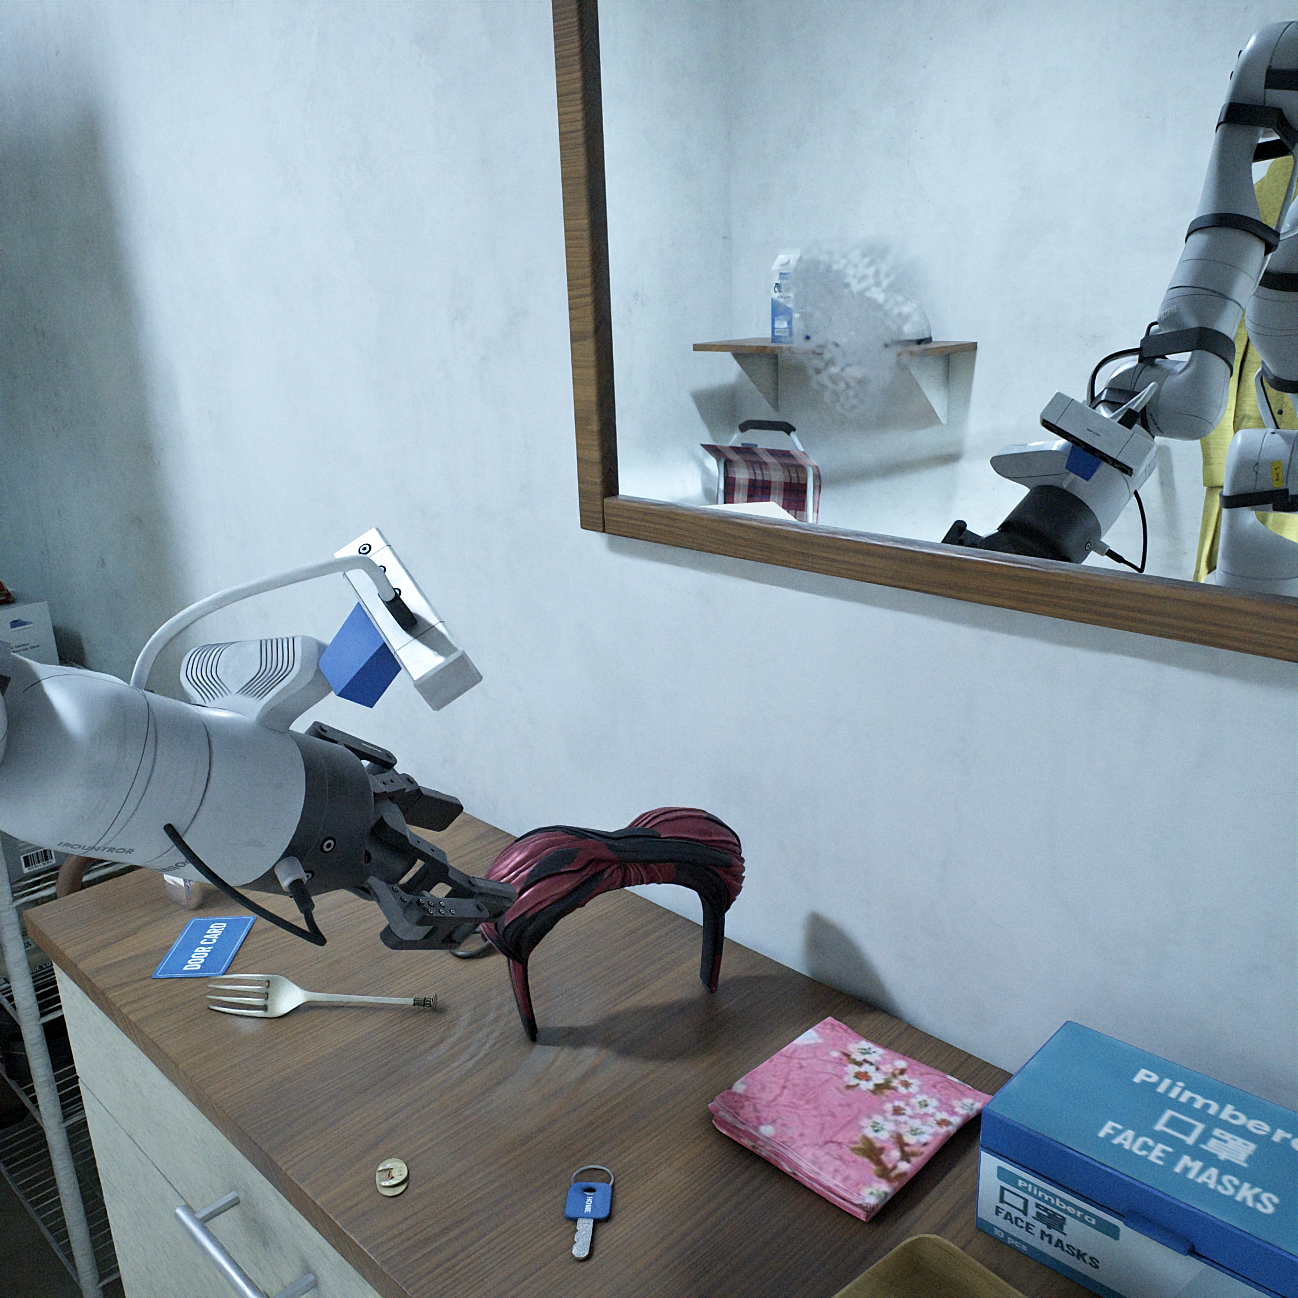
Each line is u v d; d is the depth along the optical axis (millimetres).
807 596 792
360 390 1118
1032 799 707
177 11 1187
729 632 852
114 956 918
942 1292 589
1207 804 632
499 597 1040
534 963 888
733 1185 667
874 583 730
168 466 1466
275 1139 716
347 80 1015
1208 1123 592
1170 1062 637
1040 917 723
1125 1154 574
